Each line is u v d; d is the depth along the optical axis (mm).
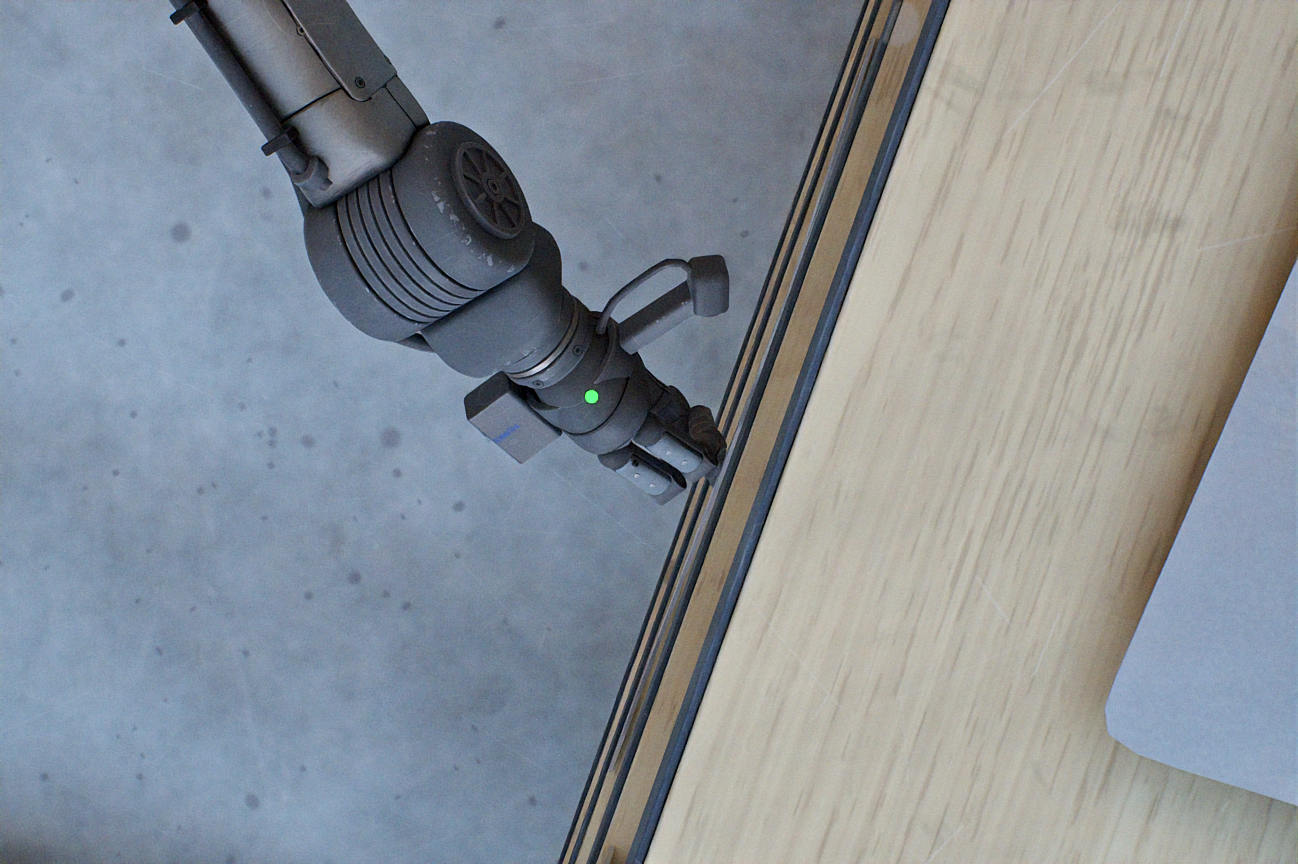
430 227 1263
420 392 2114
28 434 2114
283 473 2114
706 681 695
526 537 2113
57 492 2114
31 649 2112
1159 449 694
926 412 694
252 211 2116
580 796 2110
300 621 2112
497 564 2113
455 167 1271
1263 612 669
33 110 2117
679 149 2117
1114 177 695
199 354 2115
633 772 1112
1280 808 693
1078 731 693
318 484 2114
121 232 2116
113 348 2115
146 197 2116
